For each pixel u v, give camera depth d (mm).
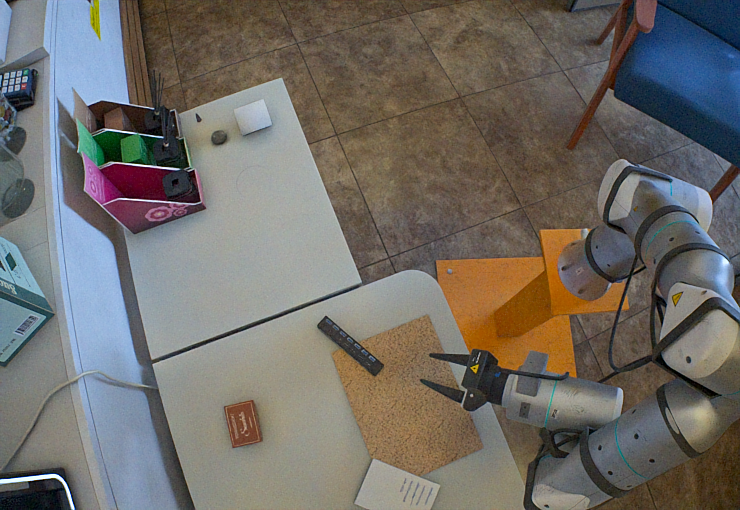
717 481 1527
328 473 888
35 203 797
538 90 2145
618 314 753
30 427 649
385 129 2048
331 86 2128
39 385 682
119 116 1025
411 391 941
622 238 846
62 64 999
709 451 1573
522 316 1451
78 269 829
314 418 924
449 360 854
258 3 2333
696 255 498
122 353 906
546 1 2381
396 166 1985
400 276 1027
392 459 895
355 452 902
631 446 530
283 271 1028
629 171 711
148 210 988
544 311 1323
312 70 2162
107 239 1028
